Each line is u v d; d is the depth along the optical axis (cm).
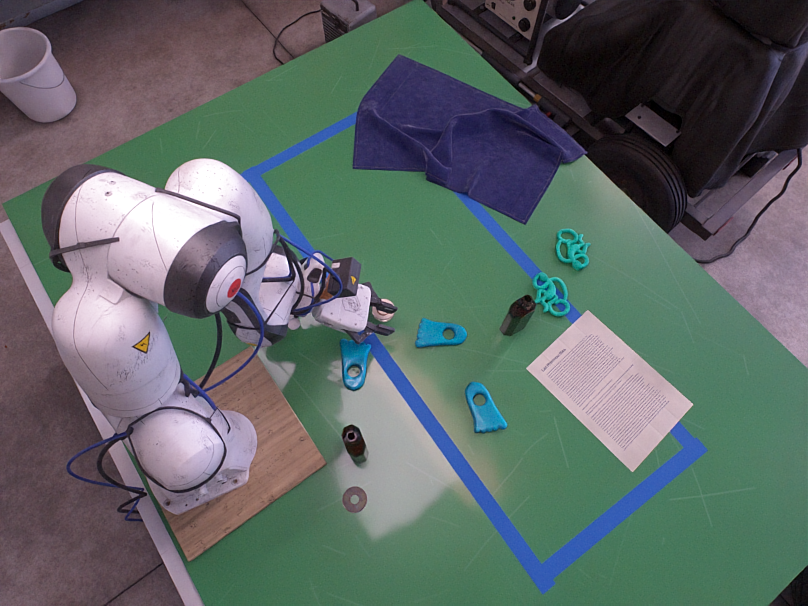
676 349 119.7
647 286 125.8
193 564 101.8
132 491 99.8
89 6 262.6
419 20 159.8
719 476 109.1
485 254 128.7
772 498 107.5
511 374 117.1
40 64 210.4
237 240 56.0
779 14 139.0
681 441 111.7
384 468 109.0
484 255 128.6
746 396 115.7
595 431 112.3
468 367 117.6
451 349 119.2
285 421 111.5
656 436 112.1
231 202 61.5
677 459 110.3
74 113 236.1
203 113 144.9
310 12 261.5
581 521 105.4
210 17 260.4
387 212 133.1
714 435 112.3
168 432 72.3
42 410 184.6
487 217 132.8
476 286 125.4
